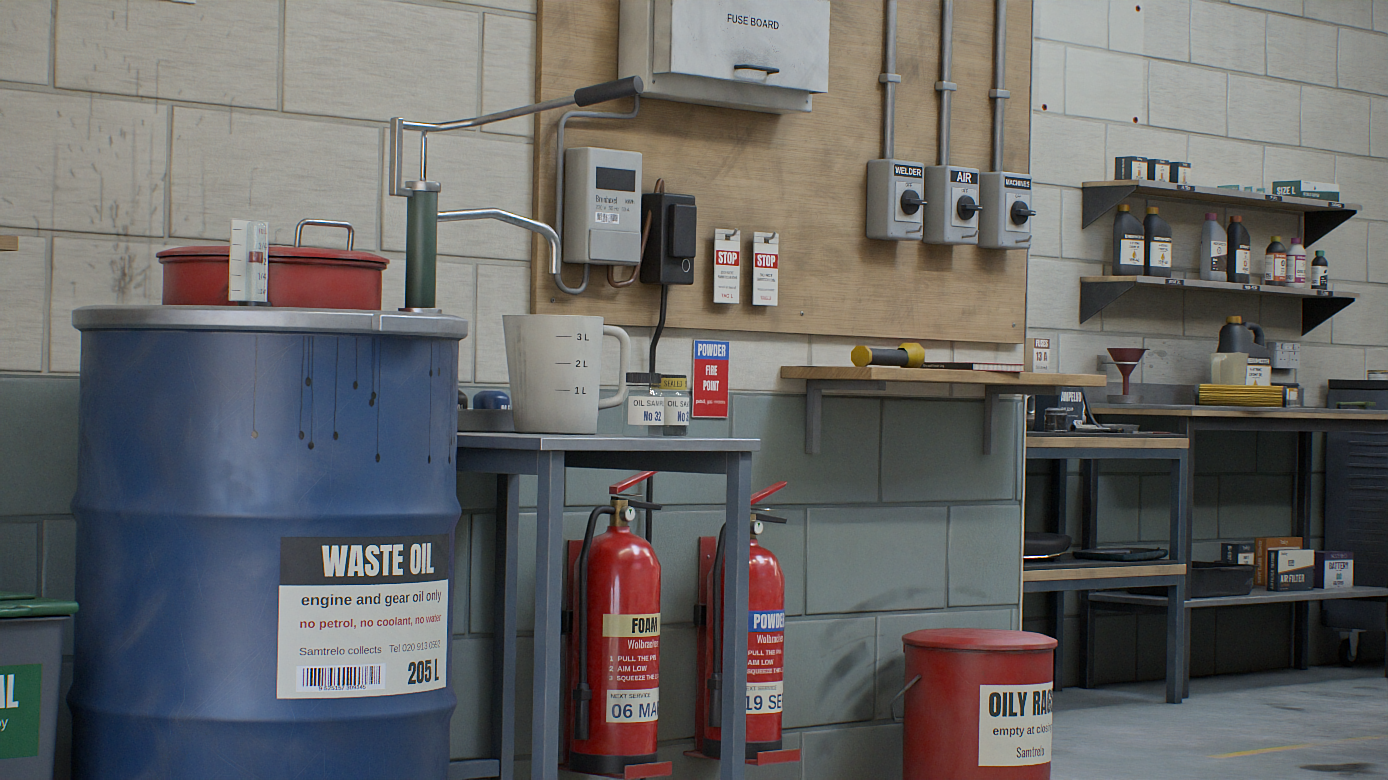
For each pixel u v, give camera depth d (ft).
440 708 14.584
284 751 14.000
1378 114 35.179
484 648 17.678
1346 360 34.748
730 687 16.329
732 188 19.062
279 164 16.543
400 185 14.989
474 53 17.566
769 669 18.582
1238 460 33.179
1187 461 30.098
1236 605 33.209
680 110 18.714
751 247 19.197
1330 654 34.581
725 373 19.112
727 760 16.335
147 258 15.918
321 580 14.053
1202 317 32.645
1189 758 24.944
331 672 14.078
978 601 21.018
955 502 20.837
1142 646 31.920
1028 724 19.579
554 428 16.485
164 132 15.984
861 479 20.098
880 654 20.264
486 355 17.662
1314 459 34.282
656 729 17.882
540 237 17.871
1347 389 34.098
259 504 13.968
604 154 17.943
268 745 13.985
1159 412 30.291
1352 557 33.042
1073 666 31.051
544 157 17.886
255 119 16.420
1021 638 19.623
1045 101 30.591
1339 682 32.312
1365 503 33.900
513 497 17.648
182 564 14.014
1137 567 29.050
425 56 17.295
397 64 17.144
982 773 19.481
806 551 19.726
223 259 14.373
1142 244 30.979
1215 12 32.750
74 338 15.593
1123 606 30.629
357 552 14.143
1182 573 29.593
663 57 18.083
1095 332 31.272
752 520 18.723
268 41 16.476
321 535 14.055
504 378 17.768
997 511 21.160
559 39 17.962
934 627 20.674
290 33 16.588
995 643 19.478
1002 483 21.195
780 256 19.395
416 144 17.251
